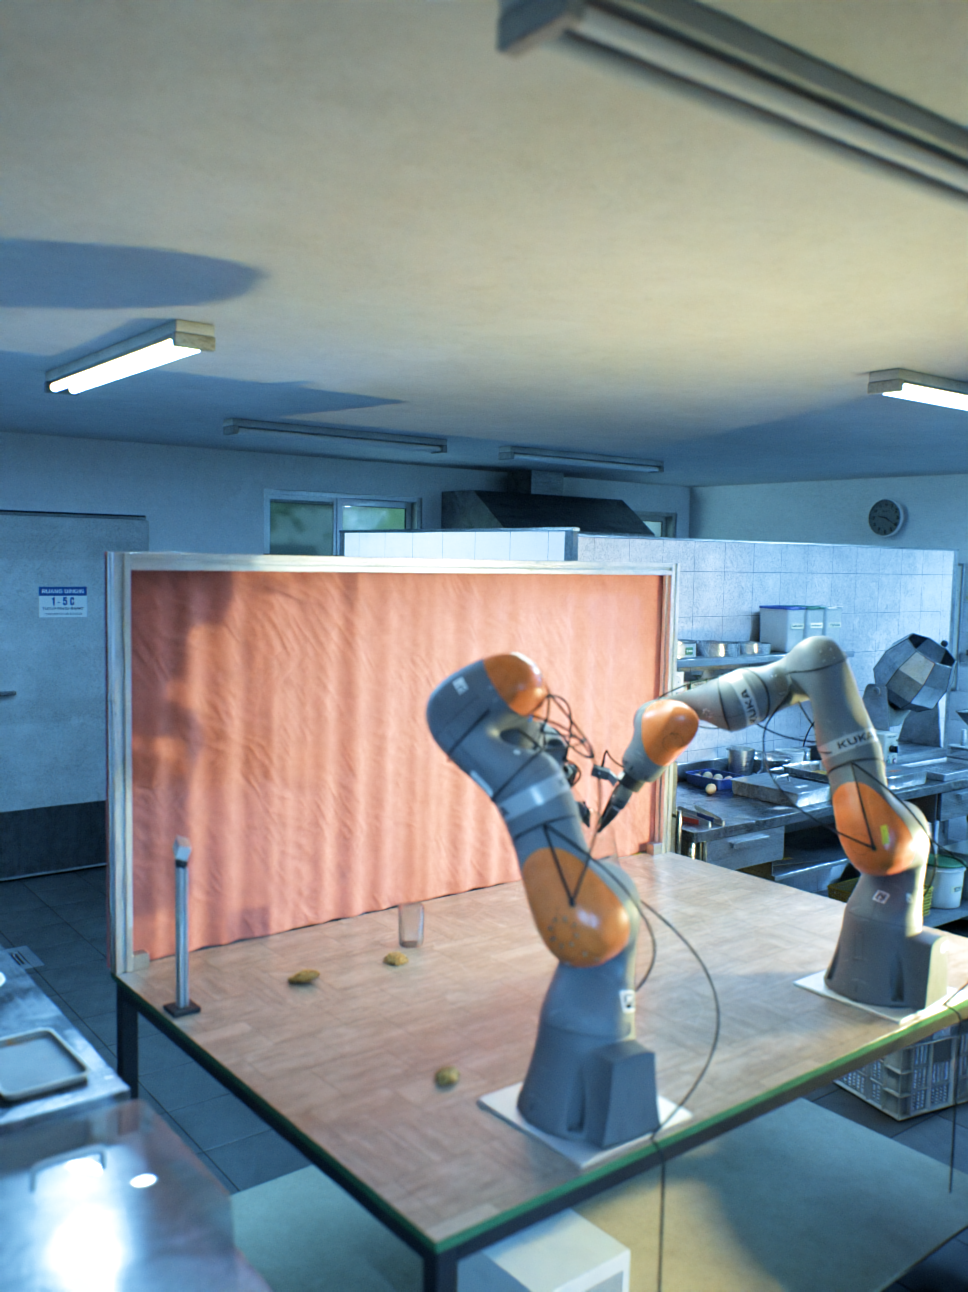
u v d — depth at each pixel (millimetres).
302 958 2705
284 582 2822
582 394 4195
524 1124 1919
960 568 7416
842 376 3670
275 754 2840
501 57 1381
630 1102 1862
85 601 6264
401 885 3142
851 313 2747
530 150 1694
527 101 1513
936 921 5126
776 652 4982
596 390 4088
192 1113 3658
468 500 7529
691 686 4861
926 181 1657
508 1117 1941
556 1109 1889
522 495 7717
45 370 3898
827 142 1509
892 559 5790
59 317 2996
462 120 1583
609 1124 1842
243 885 2825
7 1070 2055
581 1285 2237
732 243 2166
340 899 3010
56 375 3829
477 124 1597
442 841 3214
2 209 2047
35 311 2927
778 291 2540
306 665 2884
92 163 1793
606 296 2624
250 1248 2586
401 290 2608
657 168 1760
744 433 5350
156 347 3121
